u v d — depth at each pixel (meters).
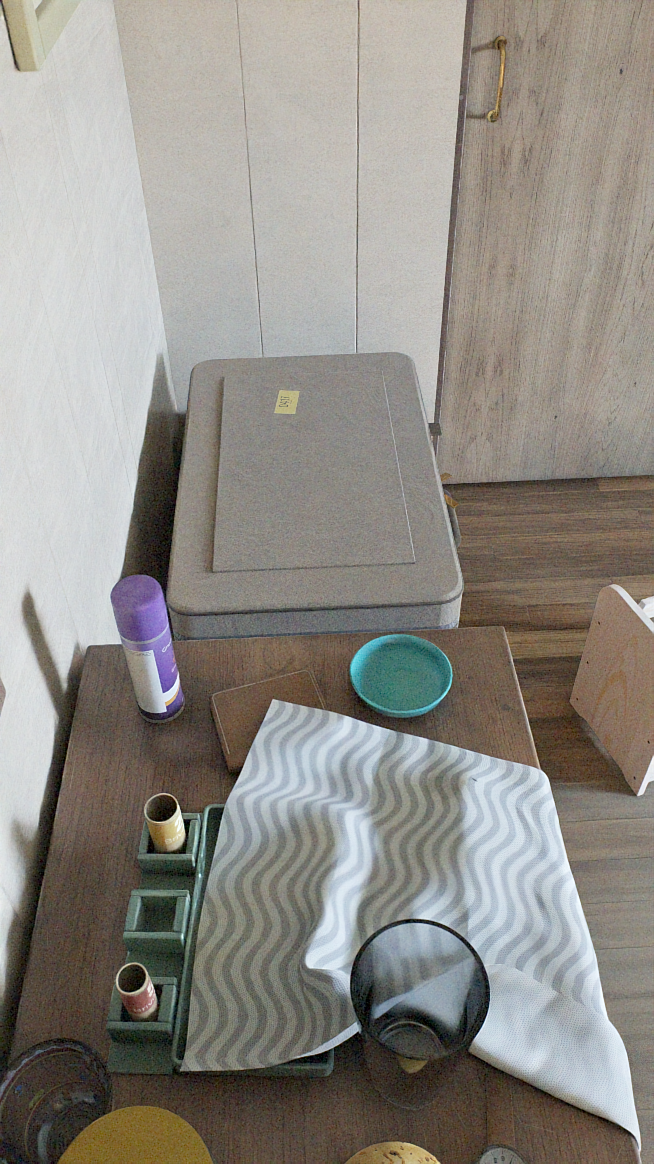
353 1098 0.663
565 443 2.394
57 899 0.779
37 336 0.907
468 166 1.887
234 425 1.487
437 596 1.199
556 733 1.889
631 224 1.988
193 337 1.804
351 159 1.579
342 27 1.438
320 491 1.359
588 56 1.752
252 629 1.221
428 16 1.432
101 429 1.181
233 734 0.878
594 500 2.428
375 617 1.215
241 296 1.748
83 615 1.041
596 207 1.959
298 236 1.670
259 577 1.233
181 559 1.262
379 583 1.219
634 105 1.818
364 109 1.523
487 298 2.096
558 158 1.884
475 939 0.738
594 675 1.813
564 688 1.973
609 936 1.579
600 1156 0.634
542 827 0.813
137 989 0.689
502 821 0.807
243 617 1.204
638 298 2.112
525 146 1.864
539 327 2.154
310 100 1.510
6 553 0.783
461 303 2.102
